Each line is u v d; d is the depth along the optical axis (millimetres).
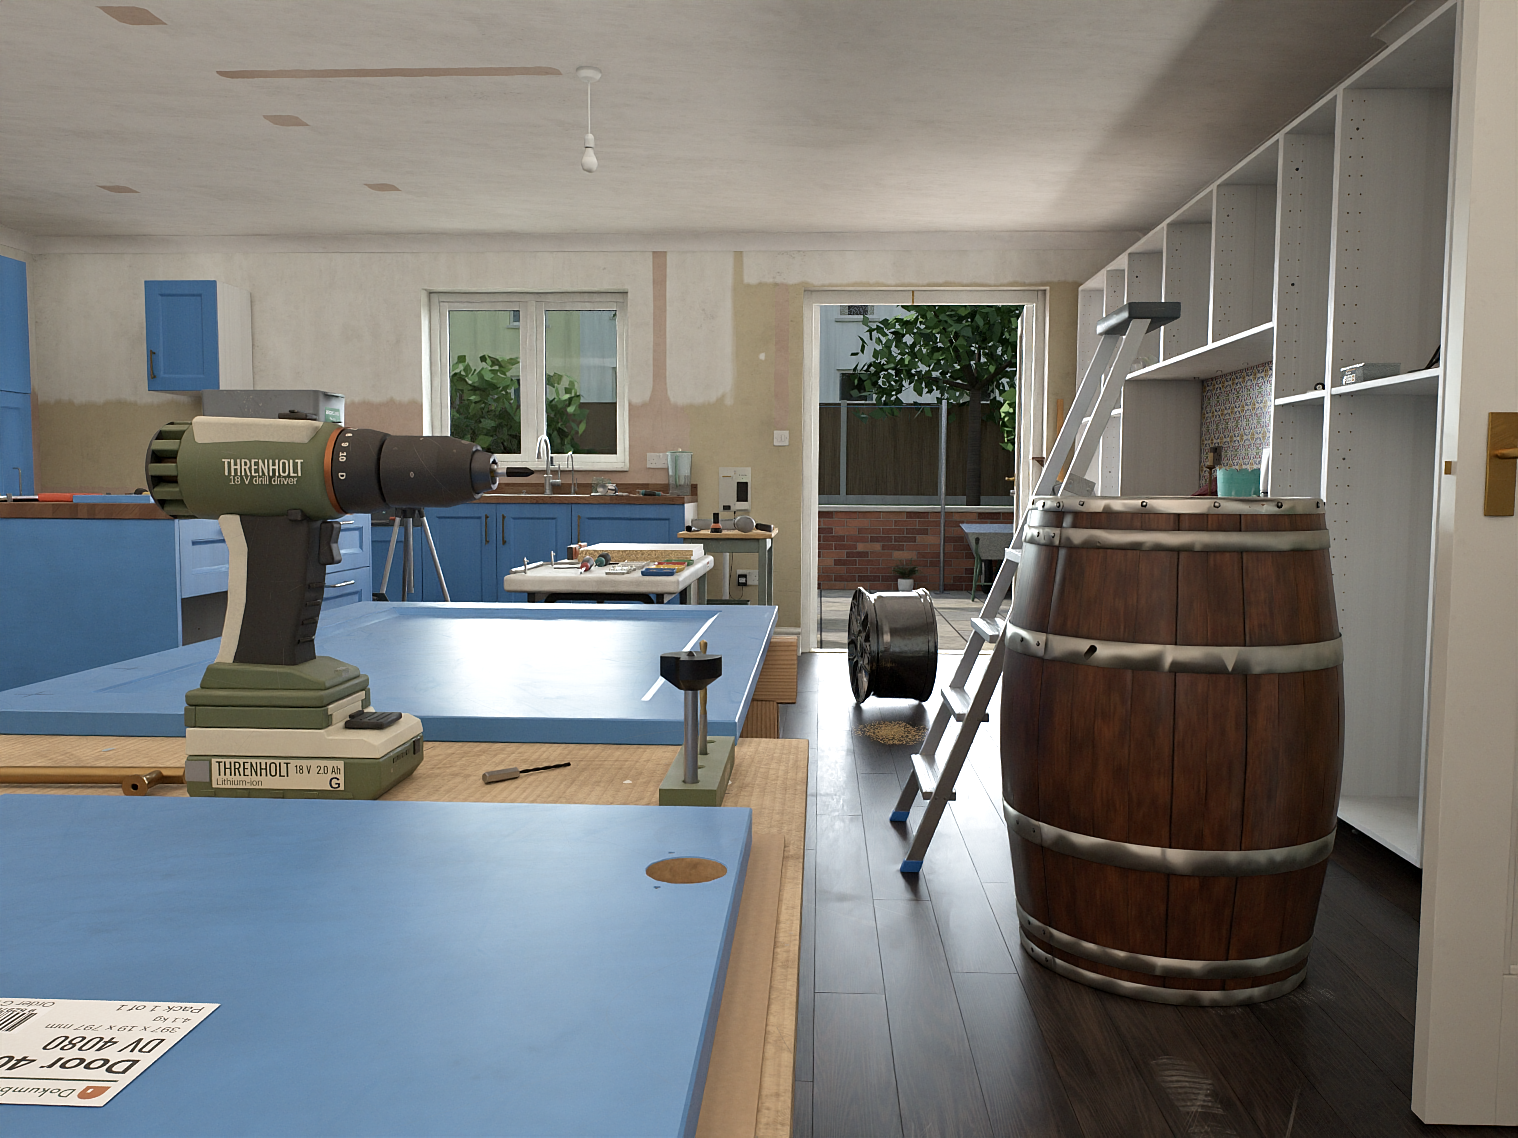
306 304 6629
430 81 4044
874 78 3990
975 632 3250
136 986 374
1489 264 1643
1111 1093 1835
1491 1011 1721
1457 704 1690
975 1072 1899
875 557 10885
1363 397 3189
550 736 827
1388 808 3139
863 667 5019
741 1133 324
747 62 3846
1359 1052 1974
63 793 687
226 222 6234
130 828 545
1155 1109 1788
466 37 3646
